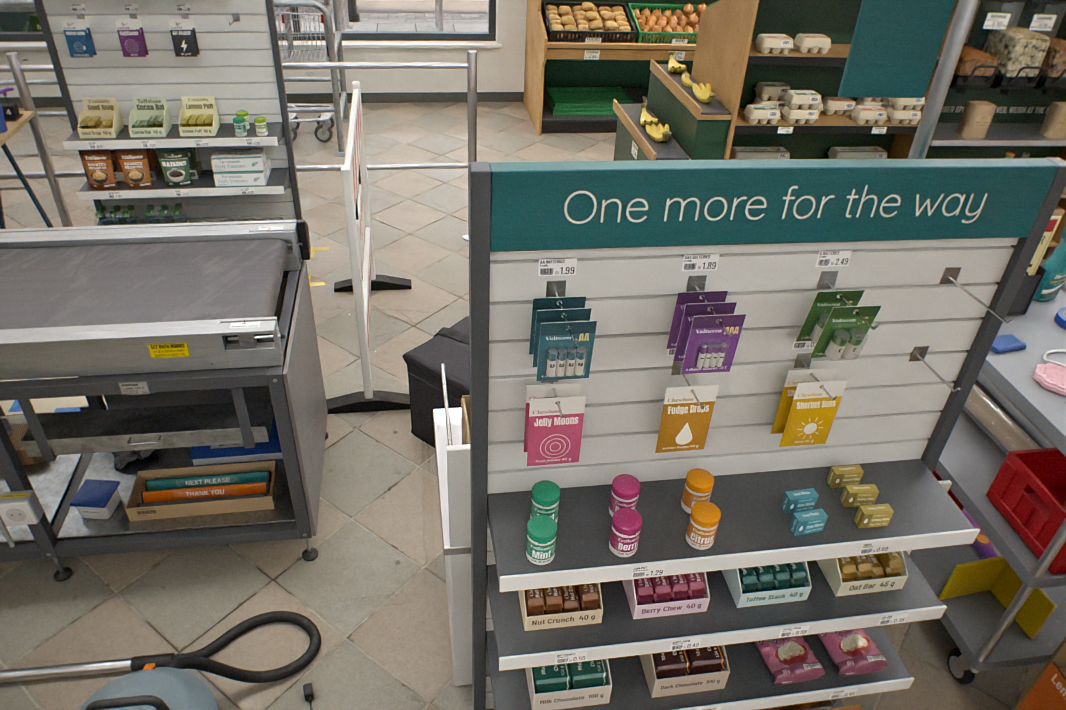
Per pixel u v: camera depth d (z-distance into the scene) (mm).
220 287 2164
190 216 3947
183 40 3357
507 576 1351
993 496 2108
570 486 1545
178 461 2617
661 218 1202
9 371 1966
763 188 1198
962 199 1265
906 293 1387
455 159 5274
